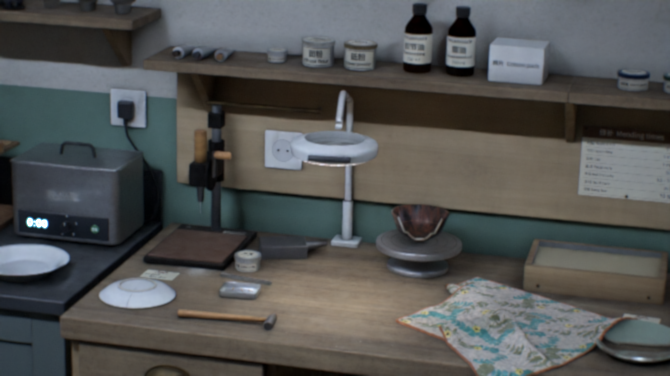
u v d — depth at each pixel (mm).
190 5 3172
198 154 3056
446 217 3001
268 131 3177
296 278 2981
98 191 3096
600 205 3051
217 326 2718
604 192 3039
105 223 3109
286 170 3201
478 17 3026
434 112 3083
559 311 2826
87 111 3302
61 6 3173
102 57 3257
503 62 2913
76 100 3301
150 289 2833
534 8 2992
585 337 2683
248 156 3214
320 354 2636
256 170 3219
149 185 3299
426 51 2968
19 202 3149
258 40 3156
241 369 2697
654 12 2936
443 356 2608
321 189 3193
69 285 2908
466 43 2937
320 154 2701
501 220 3133
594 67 2995
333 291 2913
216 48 3127
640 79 2865
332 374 3185
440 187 3125
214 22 3170
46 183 3121
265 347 2659
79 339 2751
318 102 3140
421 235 3049
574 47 2994
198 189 3084
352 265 3067
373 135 3130
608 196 3039
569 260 3004
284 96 3156
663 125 2973
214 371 2712
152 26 3207
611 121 2997
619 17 2956
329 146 2718
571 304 2877
